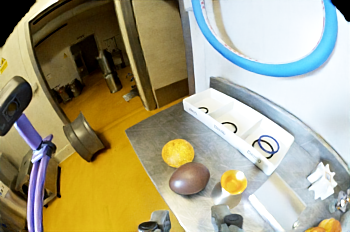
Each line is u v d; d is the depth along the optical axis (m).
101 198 1.055
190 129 0.362
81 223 0.869
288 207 0.172
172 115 0.414
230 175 0.200
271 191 0.202
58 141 1.287
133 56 1.225
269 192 0.201
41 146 0.144
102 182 1.174
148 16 0.898
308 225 0.146
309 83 0.203
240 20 0.245
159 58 1.373
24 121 0.095
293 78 0.242
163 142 0.341
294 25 0.127
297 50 0.176
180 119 0.395
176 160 0.268
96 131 1.774
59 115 1.129
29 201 0.094
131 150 1.418
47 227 0.746
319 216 0.146
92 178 1.215
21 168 0.651
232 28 0.291
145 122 0.408
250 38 0.272
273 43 0.224
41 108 0.876
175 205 0.233
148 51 1.231
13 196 0.409
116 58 4.495
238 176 0.196
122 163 1.311
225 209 0.082
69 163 1.404
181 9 0.361
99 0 1.150
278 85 0.301
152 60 1.341
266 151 0.270
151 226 0.068
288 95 0.288
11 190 0.402
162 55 1.366
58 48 2.322
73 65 3.375
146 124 0.400
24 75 0.436
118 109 2.099
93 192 1.100
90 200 1.040
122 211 0.970
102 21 2.810
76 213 0.935
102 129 1.779
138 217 0.933
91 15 2.205
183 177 0.210
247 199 0.221
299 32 0.131
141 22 0.918
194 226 0.203
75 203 1.011
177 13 1.018
